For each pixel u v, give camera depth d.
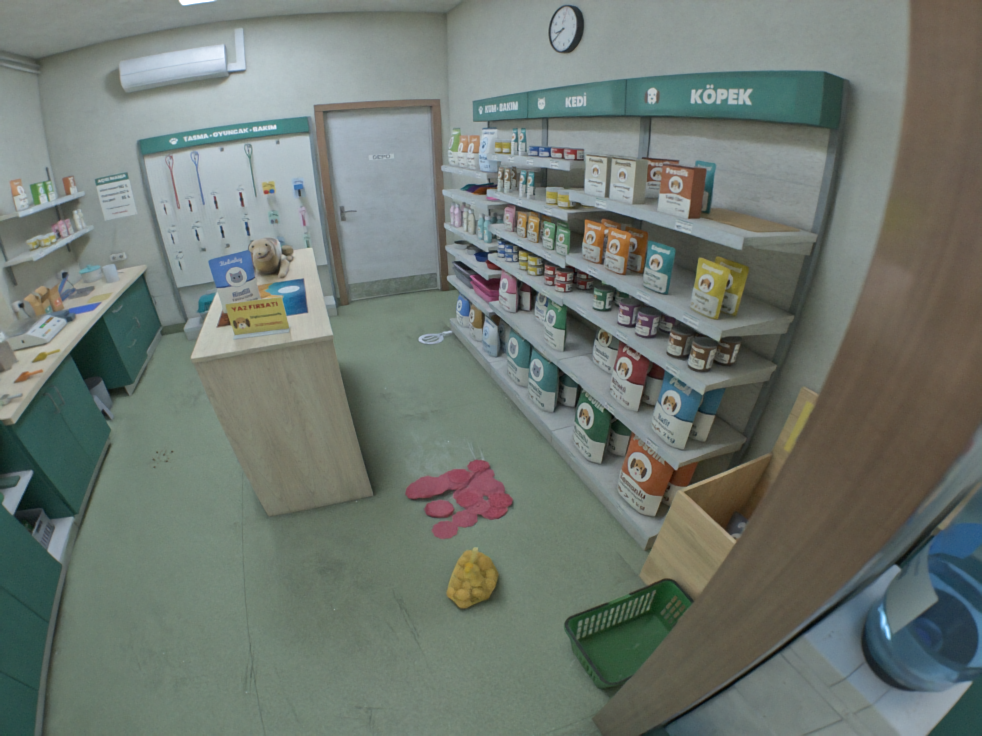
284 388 1.678
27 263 2.420
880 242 0.295
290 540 1.858
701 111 1.295
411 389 3.021
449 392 2.986
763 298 1.422
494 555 1.818
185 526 1.875
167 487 2.104
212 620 1.437
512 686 1.273
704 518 1.271
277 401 1.695
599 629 1.431
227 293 1.789
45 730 0.803
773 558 0.459
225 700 1.132
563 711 1.177
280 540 1.854
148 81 2.620
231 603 1.524
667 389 1.550
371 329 3.887
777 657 0.654
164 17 2.251
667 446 1.581
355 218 4.087
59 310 2.500
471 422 2.689
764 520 0.469
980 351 0.236
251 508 2.021
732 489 1.524
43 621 1.136
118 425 2.575
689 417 1.476
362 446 2.483
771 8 1.012
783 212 1.257
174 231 3.332
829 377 0.369
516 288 2.610
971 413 0.247
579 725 1.124
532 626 1.500
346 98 3.413
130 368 2.882
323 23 2.985
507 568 1.755
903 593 0.483
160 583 1.559
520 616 1.542
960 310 0.246
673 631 0.673
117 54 2.483
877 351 0.319
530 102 2.243
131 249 3.375
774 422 1.516
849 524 0.361
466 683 1.285
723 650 0.553
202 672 1.219
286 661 1.318
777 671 0.651
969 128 0.197
